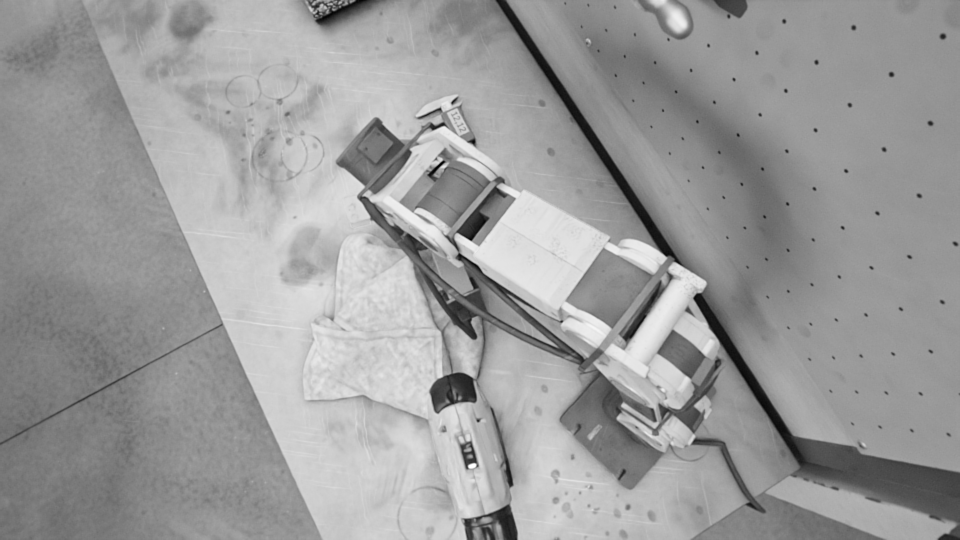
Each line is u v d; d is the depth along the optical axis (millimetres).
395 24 833
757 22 390
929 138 315
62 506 1510
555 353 426
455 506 497
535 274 373
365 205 431
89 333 1622
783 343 609
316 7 801
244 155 784
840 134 373
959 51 276
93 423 1562
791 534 1492
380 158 455
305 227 759
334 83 810
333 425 699
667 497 678
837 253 433
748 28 401
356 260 728
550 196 769
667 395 387
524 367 715
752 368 706
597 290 361
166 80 812
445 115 778
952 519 484
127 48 825
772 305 555
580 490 681
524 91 806
